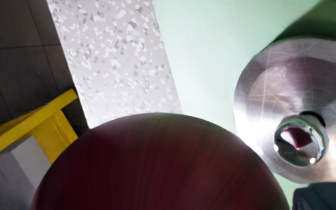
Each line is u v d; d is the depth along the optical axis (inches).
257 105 7.86
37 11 61.09
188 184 4.33
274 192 4.78
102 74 10.25
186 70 8.60
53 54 63.22
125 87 10.10
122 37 9.53
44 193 4.76
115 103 10.46
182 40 8.35
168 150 4.55
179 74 8.72
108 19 9.50
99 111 10.82
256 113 7.94
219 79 8.35
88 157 4.65
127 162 4.45
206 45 8.17
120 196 4.25
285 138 6.98
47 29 61.68
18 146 61.21
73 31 10.10
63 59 62.74
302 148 6.91
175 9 8.14
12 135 54.91
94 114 10.94
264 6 7.35
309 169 7.93
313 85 7.21
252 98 7.85
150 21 9.04
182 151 4.55
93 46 10.02
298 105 7.45
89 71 10.40
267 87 7.62
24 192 63.08
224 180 4.45
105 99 10.55
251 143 8.33
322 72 7.06
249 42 7.75
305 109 7.42
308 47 7.06
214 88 8.49
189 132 4.80
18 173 61.72
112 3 9.27
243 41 7.79
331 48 6.91
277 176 8.69
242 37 7.77
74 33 10.11
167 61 9.27
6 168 62.56
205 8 7.86
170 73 9.36
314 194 4.18
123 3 9.15
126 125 4.94
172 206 4.19
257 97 7.79
